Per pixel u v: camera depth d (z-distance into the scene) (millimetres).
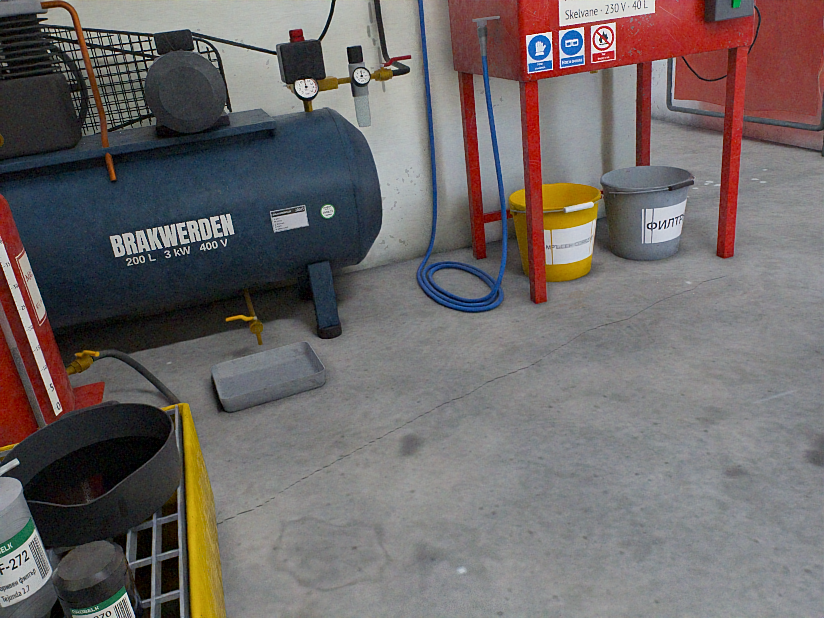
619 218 2263
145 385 1893
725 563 1115
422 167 2449
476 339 1917
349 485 1403
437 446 1488
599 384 1637
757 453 1349
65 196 1710
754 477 1288
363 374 1811
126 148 1735
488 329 1964
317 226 1870
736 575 1091
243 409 1720
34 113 1709
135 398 1834
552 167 2596
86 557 786
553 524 1238
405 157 2419
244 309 2300
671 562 1129
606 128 2606
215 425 1667
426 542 1233
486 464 1414
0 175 1702
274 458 1517
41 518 920
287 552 1250
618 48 1864
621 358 1734
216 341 2098
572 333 1884
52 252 1699
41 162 1691
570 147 2590
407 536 1252
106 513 925
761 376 1590
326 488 1402
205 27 2101
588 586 1104
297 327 2123
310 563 1219
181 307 2369
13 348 1289
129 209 1734
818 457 1318
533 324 1960
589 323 1926
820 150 3251
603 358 1745
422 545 1228
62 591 758
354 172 1865
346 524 1299
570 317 1973
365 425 1593
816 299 1902
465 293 2212
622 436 1446
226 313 2287
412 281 2355
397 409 1639
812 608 1021
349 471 1444
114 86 1990
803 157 3177
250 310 1965
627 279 2167
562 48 1818
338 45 2230
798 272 2071
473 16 2017
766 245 2287
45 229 1689
